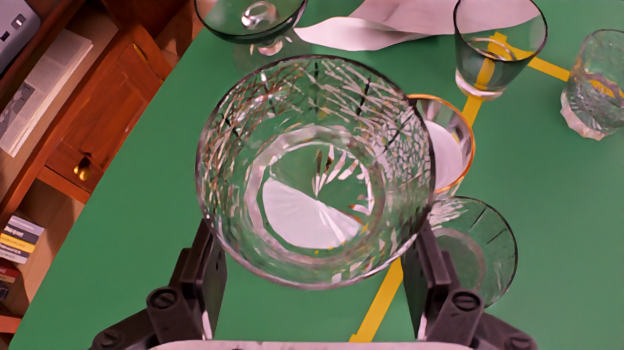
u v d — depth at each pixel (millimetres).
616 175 412
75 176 976
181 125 493
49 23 718
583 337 368
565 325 374
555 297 384
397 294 406
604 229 397
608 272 383
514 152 435
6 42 650
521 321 382
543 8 488
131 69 993
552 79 456
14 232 1008
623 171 413
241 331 412
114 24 936
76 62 907
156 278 439
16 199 838
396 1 502
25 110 871
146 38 989
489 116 451
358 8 514
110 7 850
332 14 518
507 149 437
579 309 377
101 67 907
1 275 1016
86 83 890
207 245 166
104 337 133
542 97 451
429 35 482
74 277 450
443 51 483
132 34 944
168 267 441
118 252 453
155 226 458
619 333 363
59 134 880
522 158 432
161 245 450
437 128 387
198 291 150
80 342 426
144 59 1010
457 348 117
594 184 413
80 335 428
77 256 458
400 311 400
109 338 132
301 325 407
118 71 958
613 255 388
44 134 863
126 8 891
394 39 484
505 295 392
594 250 392
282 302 417
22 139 857
